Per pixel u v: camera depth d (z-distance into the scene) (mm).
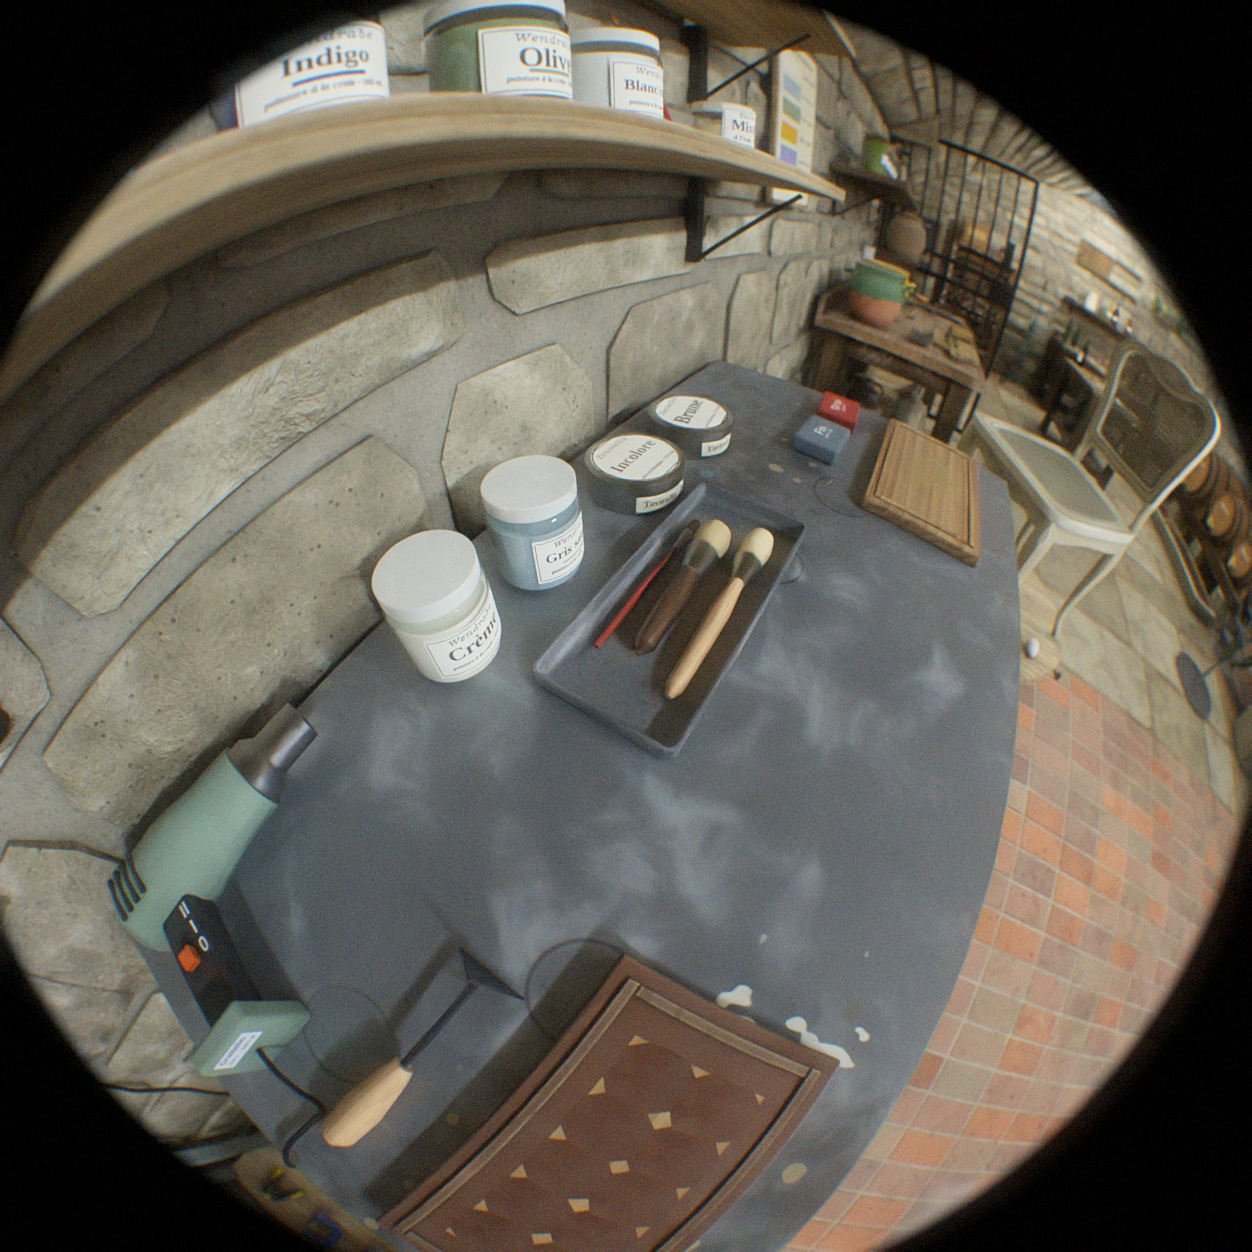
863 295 1120
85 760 196
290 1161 137
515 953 265
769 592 410
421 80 157
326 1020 223
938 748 335
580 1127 179
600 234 411
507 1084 209
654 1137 174
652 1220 131
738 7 148
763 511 487
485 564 469
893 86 636
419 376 362
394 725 365
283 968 241
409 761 347
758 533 441
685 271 581
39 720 160
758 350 998
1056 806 1045
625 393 636
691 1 151
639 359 613
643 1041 215
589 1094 194
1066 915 819
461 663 361
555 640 384
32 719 148
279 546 313
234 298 188
